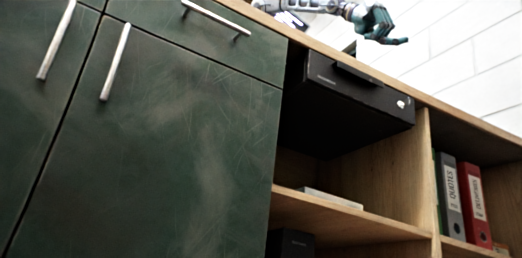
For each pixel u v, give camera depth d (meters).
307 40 1.060
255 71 0.930
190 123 0.796
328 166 1.615
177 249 0.701
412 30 2.344
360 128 1.232
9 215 0.598
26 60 0.680
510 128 1.646
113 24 0.782
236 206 0.788
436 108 1.271
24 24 0.699
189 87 0.822
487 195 1.613
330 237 1.271
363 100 1.098
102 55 0.749
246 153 0.841
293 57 1.106
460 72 1.946
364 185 1.392
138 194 0.698
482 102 1.789
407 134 1.292
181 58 0.836
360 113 1.145
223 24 0.877
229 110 0.855
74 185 0.652
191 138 0.786
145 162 0.722
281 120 1.245
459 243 1.145
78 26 0.745
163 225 0.702
